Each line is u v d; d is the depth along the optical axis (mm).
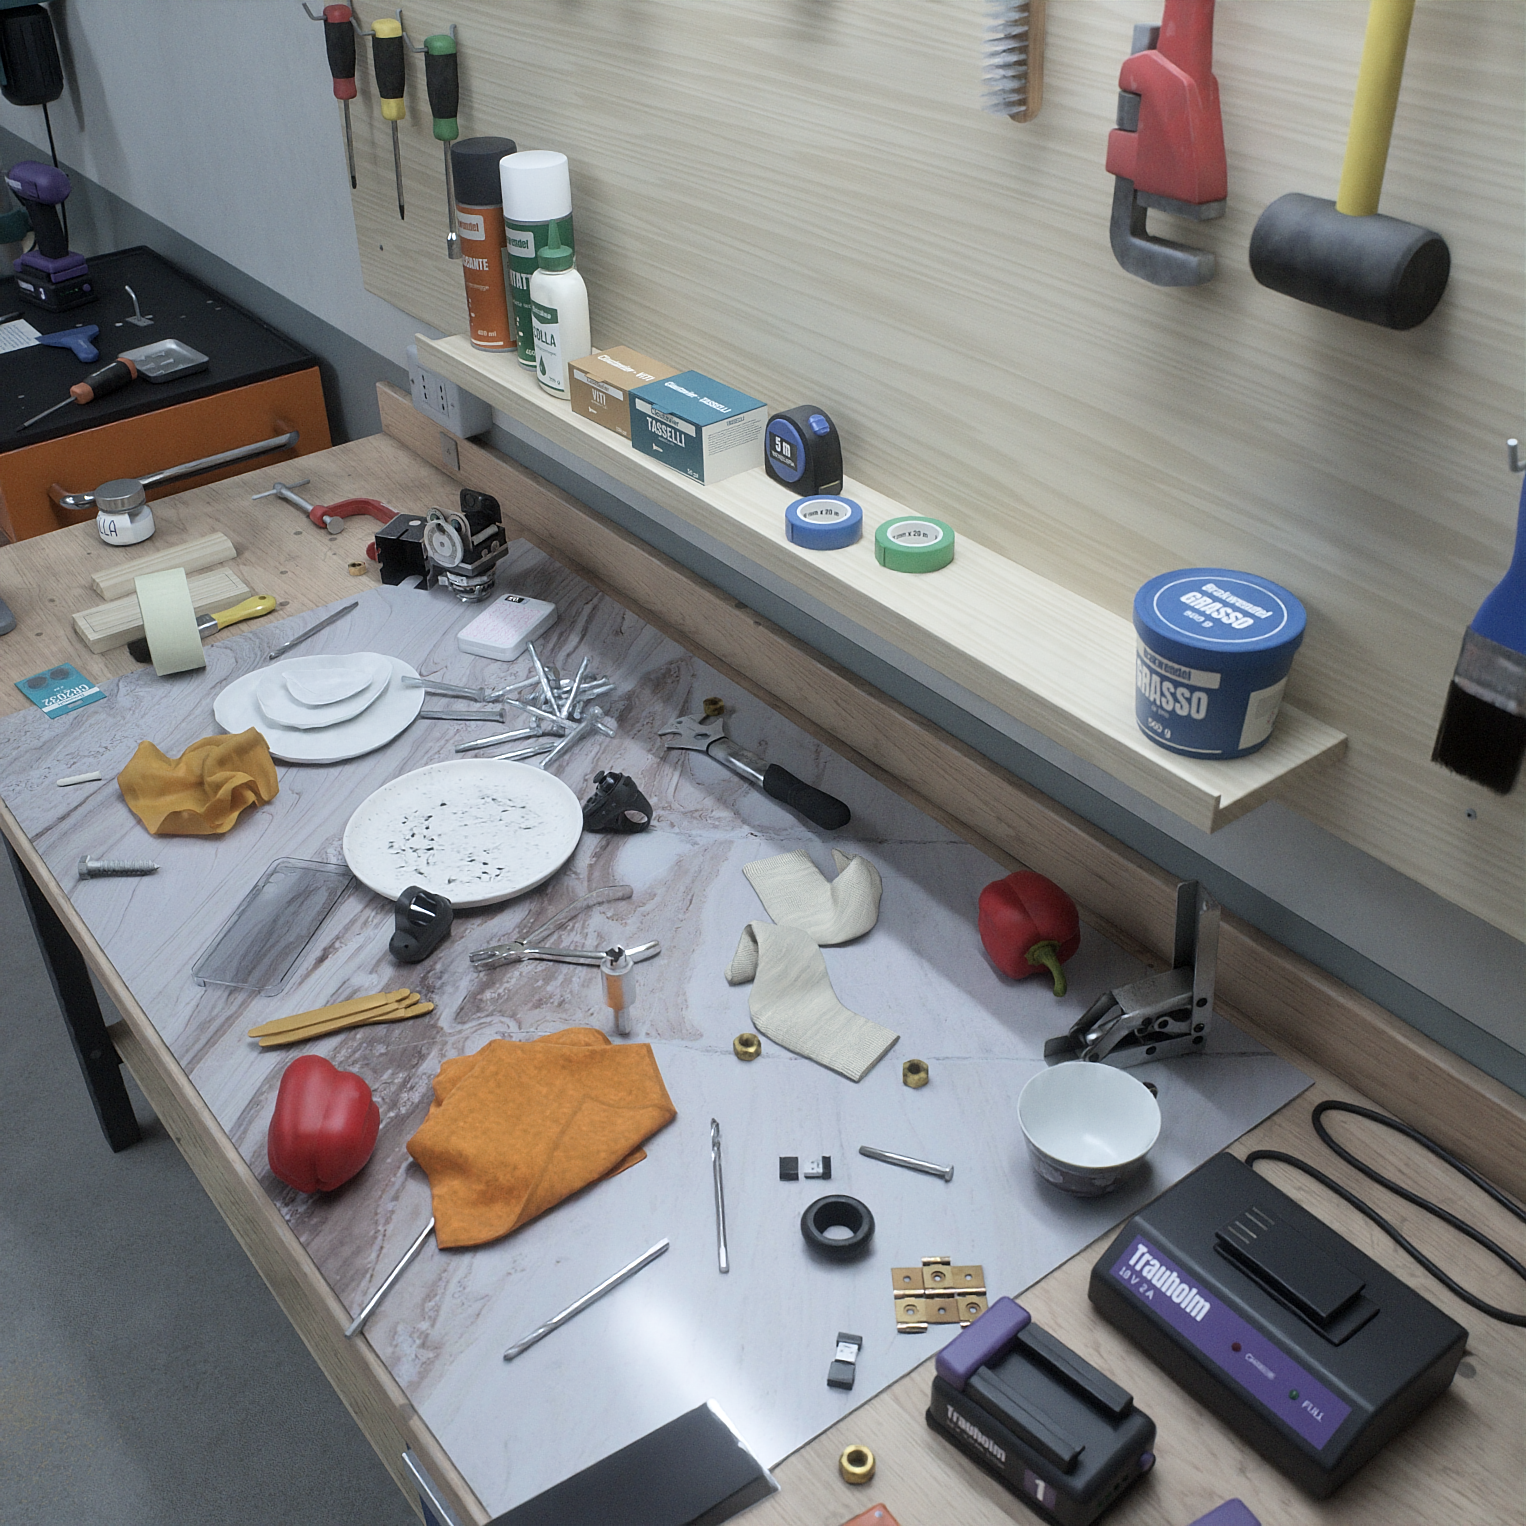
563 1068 1248
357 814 1519
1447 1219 1139
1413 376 979
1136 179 1035
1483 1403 1024
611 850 1503
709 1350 1070
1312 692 1127
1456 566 1002
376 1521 1940
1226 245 1052
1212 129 1000
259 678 1709
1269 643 1043
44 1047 2603
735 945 1394
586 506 1919
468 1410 1036
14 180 2492
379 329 2221
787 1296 1103
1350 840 1146
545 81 1617
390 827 1523
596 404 1549
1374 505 1034
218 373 2341
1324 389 1033
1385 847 1123
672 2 1414
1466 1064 1168
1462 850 1073
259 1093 1264
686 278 1546
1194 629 1061
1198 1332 1022
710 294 1524
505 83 1678
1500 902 1062
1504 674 969
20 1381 2101
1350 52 935
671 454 1468
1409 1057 1191
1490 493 966
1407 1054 1192
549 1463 1005
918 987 1347
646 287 1605
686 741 1631
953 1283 1106
